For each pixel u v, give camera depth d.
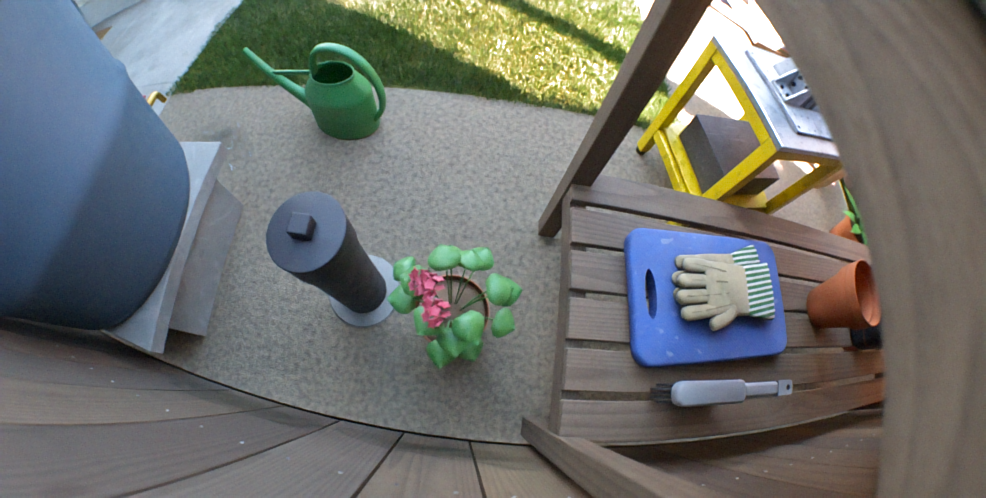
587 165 0.581
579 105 1.042
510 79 1.082
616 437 0.488
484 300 0.709
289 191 0.901
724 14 1.487
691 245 0.583
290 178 0.915
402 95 1.037
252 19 1.193
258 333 0.763
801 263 0.620
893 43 0.064
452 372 0.766
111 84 0.347
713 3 1.522
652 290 0.562
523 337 0.803
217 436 0.344
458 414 0.734
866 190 0.094
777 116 0.501
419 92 1.044
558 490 0.391
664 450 0.629
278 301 0.795
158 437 0.258
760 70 0.543
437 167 0.948
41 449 0.107
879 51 0.073
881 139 0.083
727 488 0.329
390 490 0.334
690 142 0.817
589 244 0.604
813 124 0.500
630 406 0.506
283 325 0.776
